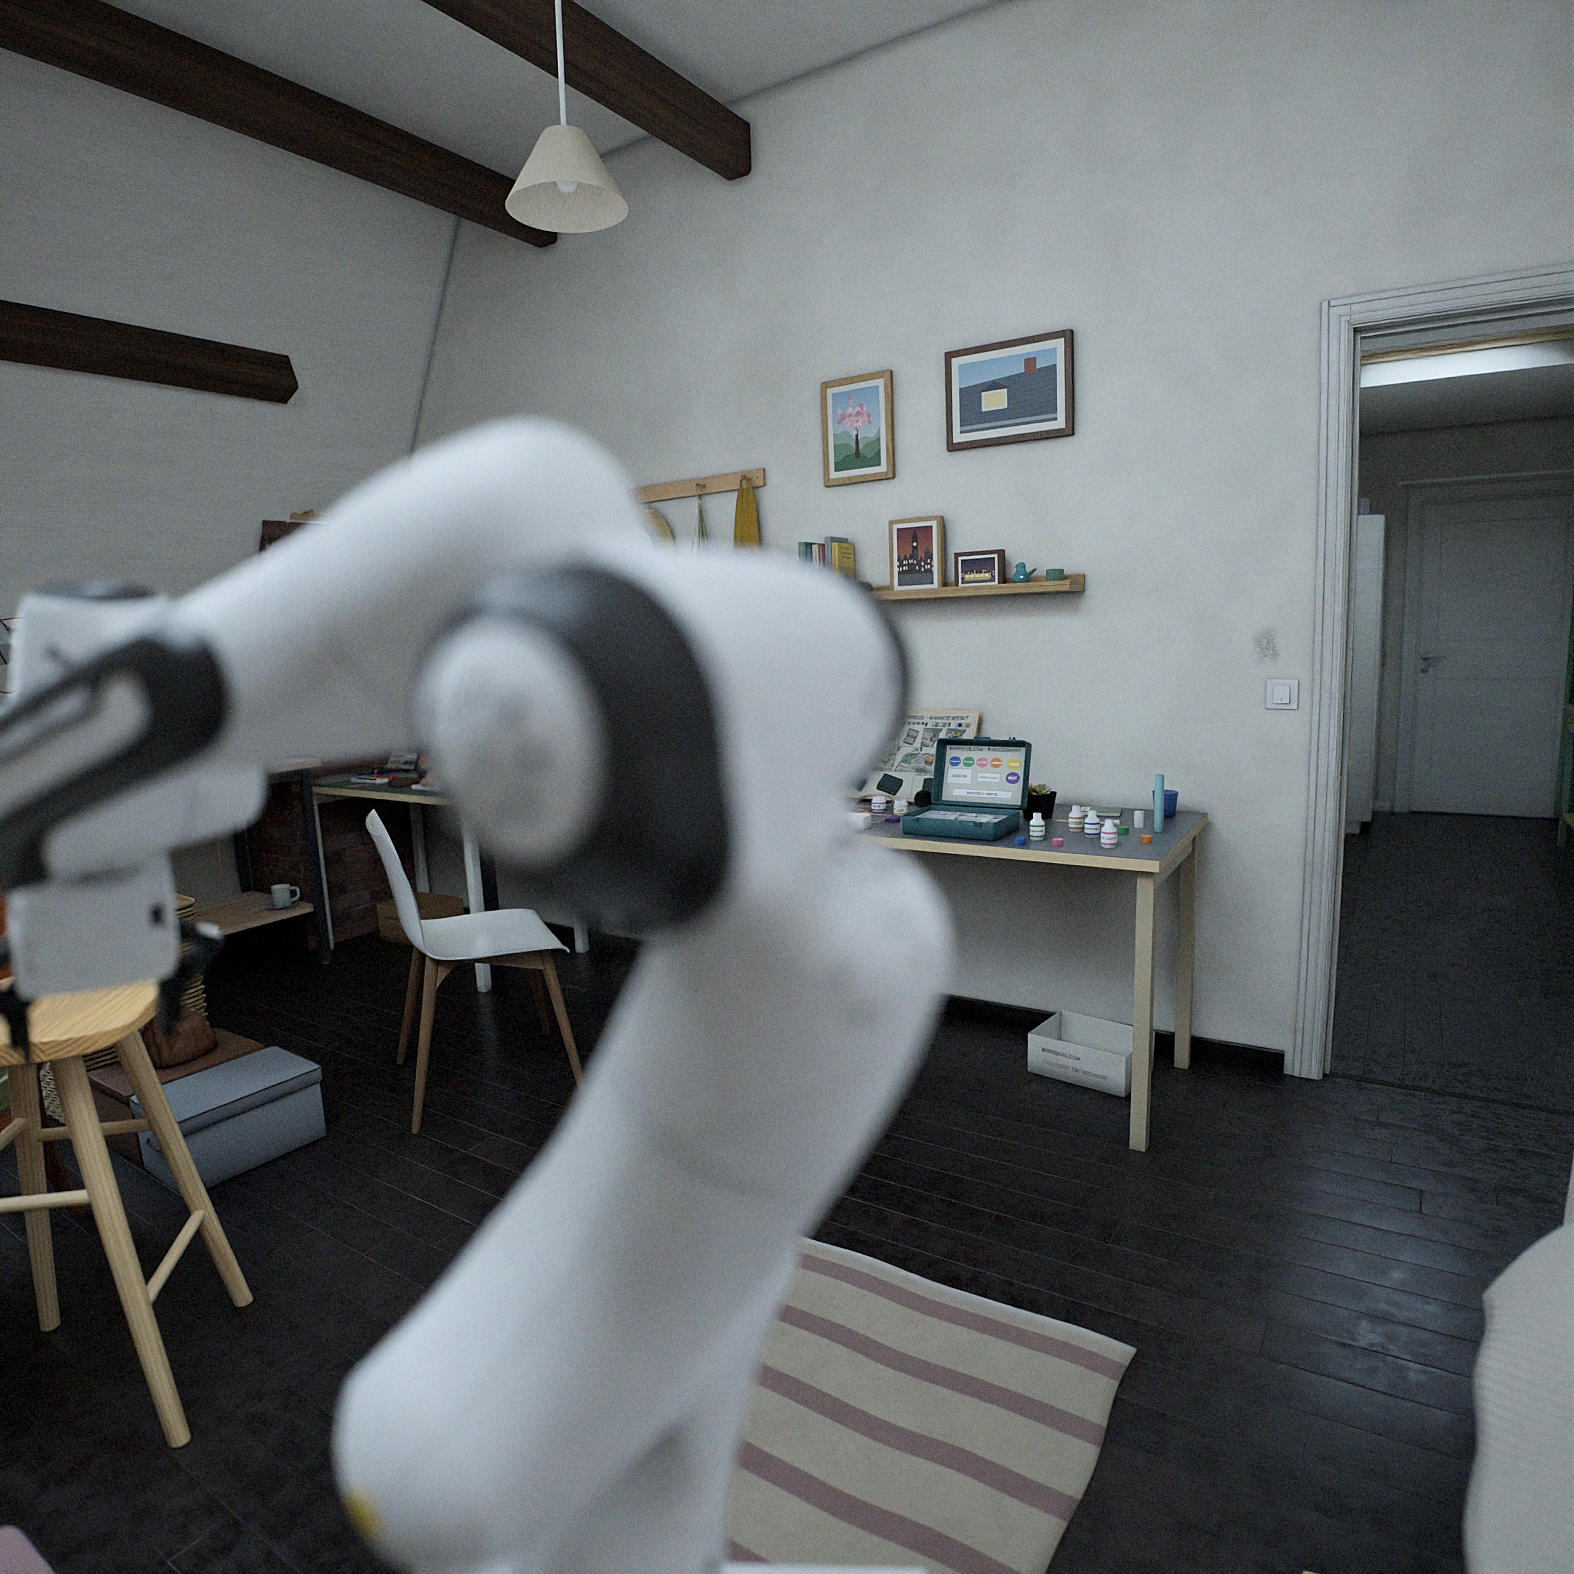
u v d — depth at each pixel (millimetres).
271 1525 1403
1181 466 2689
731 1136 332
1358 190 2356
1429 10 2209
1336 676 2551
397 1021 3438
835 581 390
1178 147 2561
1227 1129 2484
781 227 3241
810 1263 2015
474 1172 2420
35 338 2985
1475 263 2251
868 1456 1515
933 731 3143
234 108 2691
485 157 3561
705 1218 350
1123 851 2339
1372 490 6227
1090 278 2740
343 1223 2206
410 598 358
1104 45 2616
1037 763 3046
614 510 369
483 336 4064
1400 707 6317
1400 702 6314
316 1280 1998
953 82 2857
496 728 265
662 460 3653
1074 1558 1320
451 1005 3581
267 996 3724
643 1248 361
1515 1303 984
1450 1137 2373
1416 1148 2334
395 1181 2384
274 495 3999
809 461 3319
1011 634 3029
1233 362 2577
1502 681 6047
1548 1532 696
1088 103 2665
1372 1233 2015
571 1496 386
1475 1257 1910
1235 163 2494
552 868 278
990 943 3223
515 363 3987
